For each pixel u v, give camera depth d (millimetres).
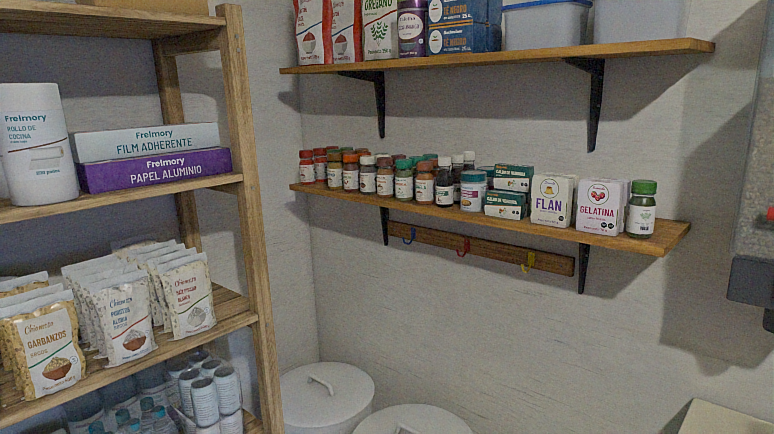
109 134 1054
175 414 1421
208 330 1235
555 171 1223
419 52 1207
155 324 1264
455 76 1352
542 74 1192
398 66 1198
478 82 1310
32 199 921
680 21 984
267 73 1690
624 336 1199
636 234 951
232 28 1137
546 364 1361
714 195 1011
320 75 1706
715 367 1080
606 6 1067
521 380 1428
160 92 1411
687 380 1125
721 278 1035
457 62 1088
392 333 1750
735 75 945
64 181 951
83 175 1013
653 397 1185
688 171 1032
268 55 1682
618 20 1057
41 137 908
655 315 1140
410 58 1170
